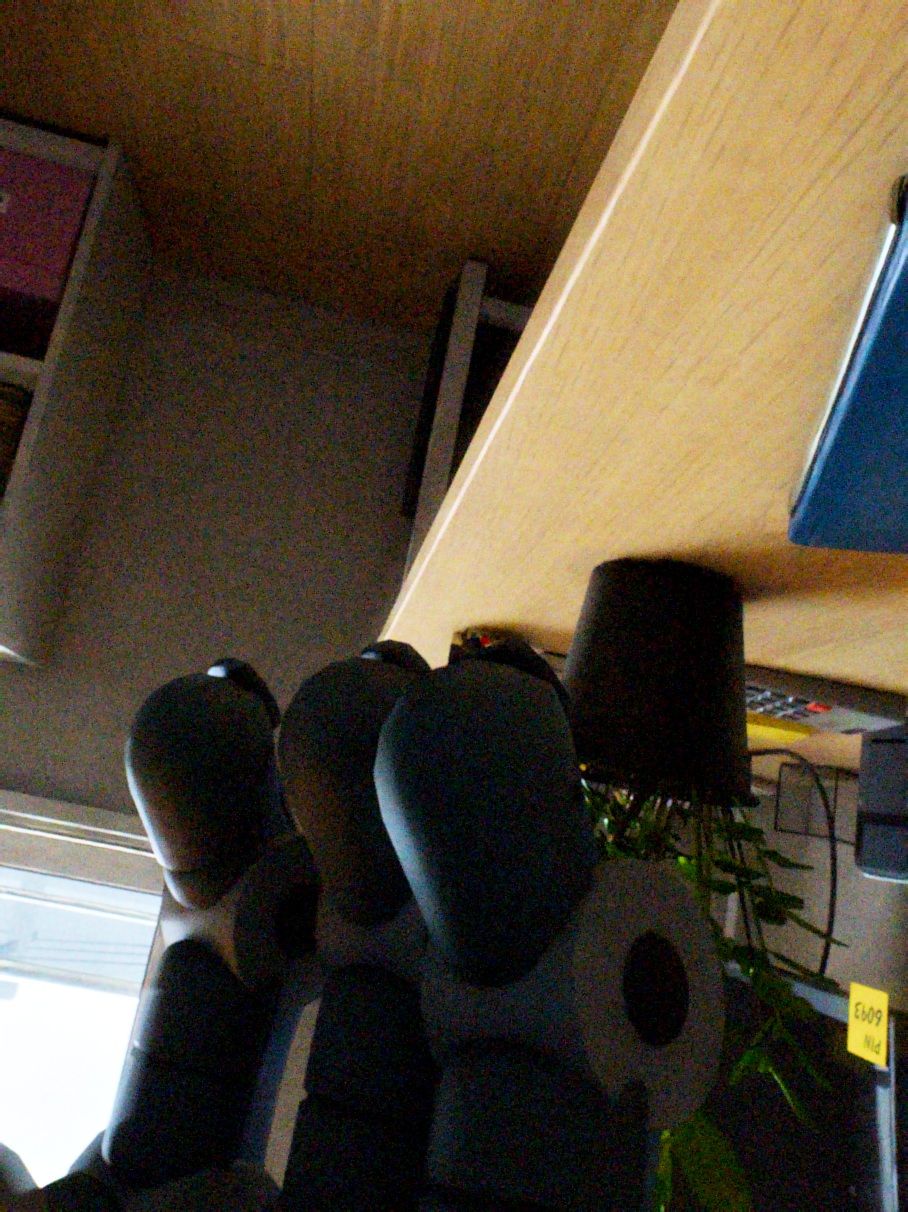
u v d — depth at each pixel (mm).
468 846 95
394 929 123
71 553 1644
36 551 1462
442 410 1513
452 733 96
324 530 1761
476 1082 93
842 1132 769
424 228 1534
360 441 1808
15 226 1467
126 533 1704
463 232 1524
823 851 1334
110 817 1581
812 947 1313
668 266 266
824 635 590
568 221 1446
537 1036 93
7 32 1310
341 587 1744
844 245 243
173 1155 128
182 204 1609
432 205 1474
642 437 372
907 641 567
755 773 1323
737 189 231
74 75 1360
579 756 484
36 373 1383
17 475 1346
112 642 1662
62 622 1656
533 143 1303
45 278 1454
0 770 1593
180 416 1763
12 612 1412
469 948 97
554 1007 91
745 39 191
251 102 1338
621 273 273
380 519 1782
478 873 95
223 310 1807
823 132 209
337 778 121
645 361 317
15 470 1347
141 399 1759
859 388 266
